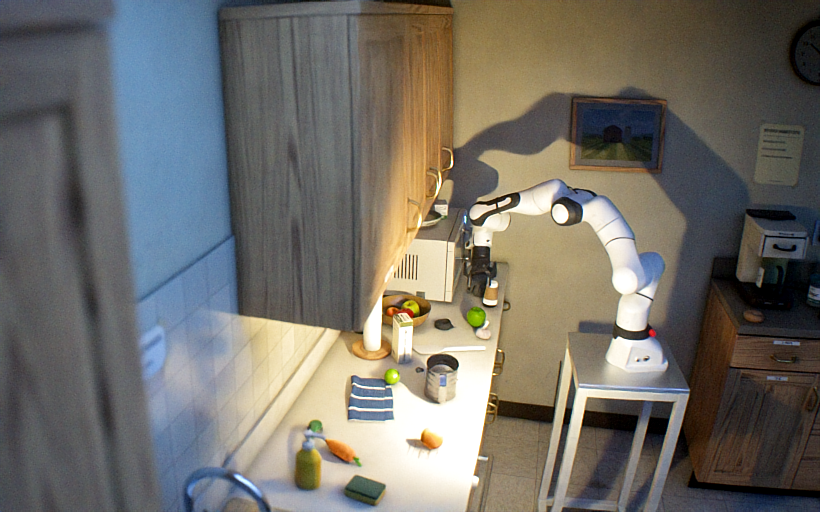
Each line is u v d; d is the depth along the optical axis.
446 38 2.665
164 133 1.279
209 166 1.455
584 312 2.822
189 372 1.396
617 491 2.406
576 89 2.643
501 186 2.911
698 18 2.302
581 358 1.976
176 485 1.365
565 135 2.711
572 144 2.688
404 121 1.832
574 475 2.574
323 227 1.447
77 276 0.555
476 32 2.812
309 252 1.478
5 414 0.468
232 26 1.444
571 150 2.696
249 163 1.502
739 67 2.253
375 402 1.956
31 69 0.482
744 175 2.327
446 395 1.904
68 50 0.519
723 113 2.328
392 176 1.688
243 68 1.455
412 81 1.909
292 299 1.528
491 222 2.367
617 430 2.823
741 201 2.353
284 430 1.864
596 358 1.959
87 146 0.548
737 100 2.285
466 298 2.633
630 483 2.131
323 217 1.442
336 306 1.475
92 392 0.576
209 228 1.469
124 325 0.608
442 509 1.442
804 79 2.088
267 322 1.791
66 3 0.500
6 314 0.469
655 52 2.430
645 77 2.475
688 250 2.516
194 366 1.416
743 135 2.299
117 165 0.588
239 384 1.642
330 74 1.359
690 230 2.496
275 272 1.534
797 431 1.957
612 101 2.557
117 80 1.131
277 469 1.683
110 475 0.606
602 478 2.511
